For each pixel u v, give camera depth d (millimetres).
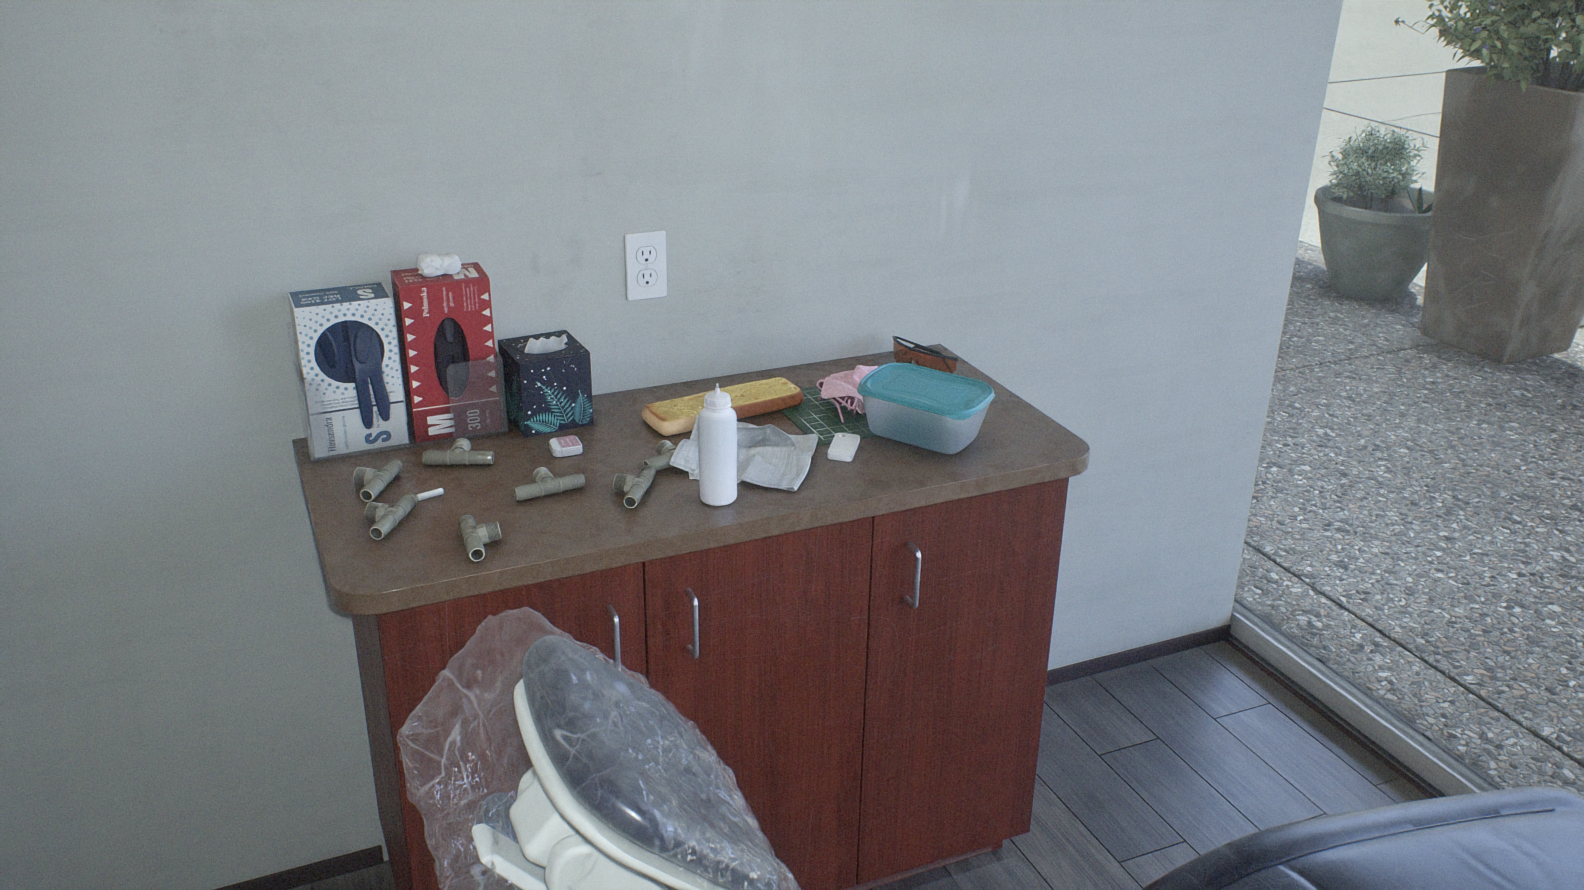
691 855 782
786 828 2212
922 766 2284
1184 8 2491
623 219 2211
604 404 2276
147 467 2062
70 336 1947
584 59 2084
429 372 2082
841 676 2131
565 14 2047
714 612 1982
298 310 1969
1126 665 3127
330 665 2315
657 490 1994
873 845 2311
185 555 2139
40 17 1783
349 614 2292
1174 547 3047
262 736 2316
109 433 2020
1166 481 2954
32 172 1848
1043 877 2506
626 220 2214
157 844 2317
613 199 2191
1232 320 2845
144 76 1856
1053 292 2626
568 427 2181
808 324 2431
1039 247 2571
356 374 2041
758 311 2380
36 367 1945
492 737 1910
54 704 2149
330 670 2319
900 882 2486
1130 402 2820
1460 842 1603
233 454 2106
